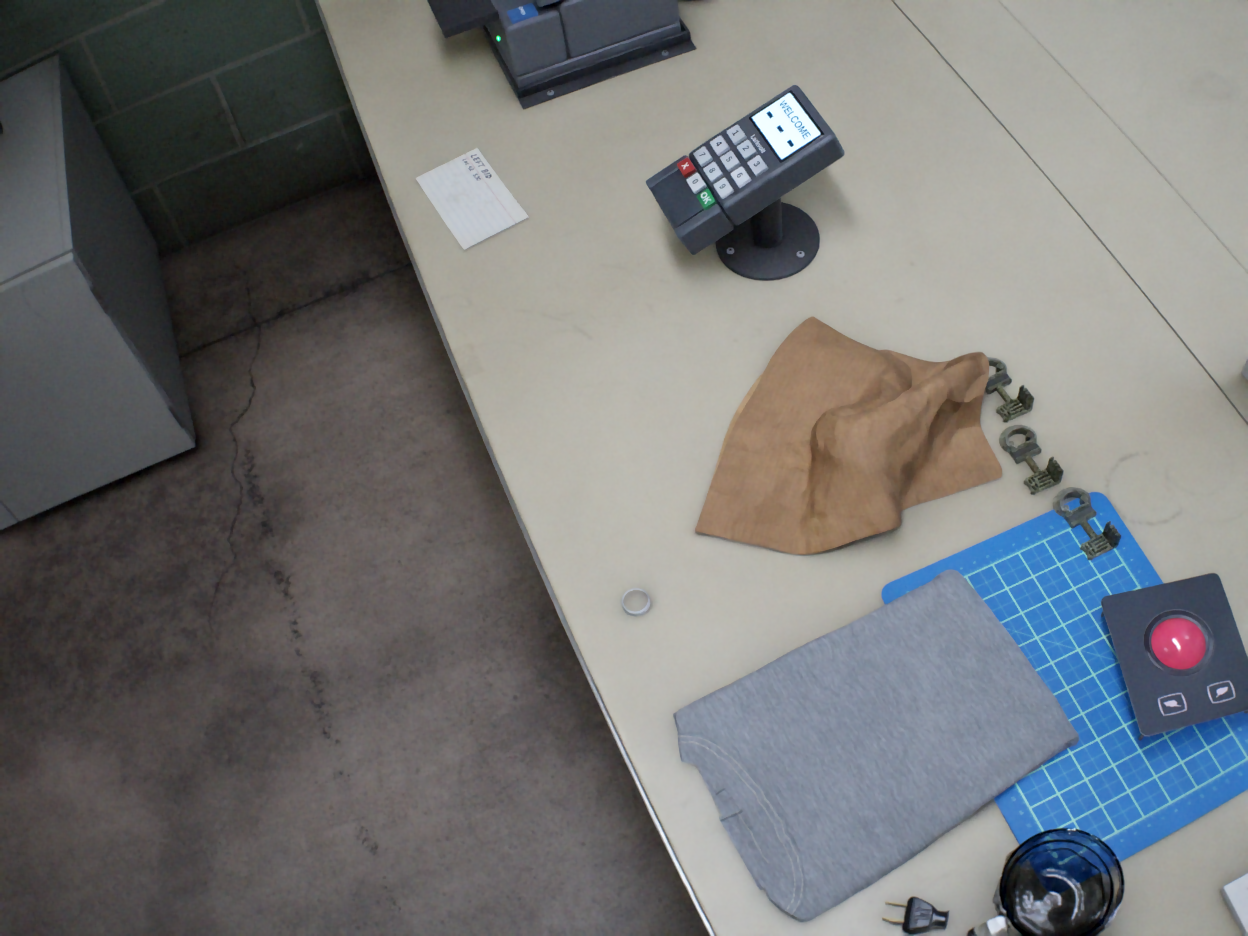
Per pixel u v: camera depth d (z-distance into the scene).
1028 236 1.297
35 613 2.073
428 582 2.108
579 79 1.456
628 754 0.998
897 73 1.446
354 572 2.122
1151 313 1.234
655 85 1.449
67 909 1.734
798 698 1.007
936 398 1.109
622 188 1.356
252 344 2.419
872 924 0.907
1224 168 1.346
